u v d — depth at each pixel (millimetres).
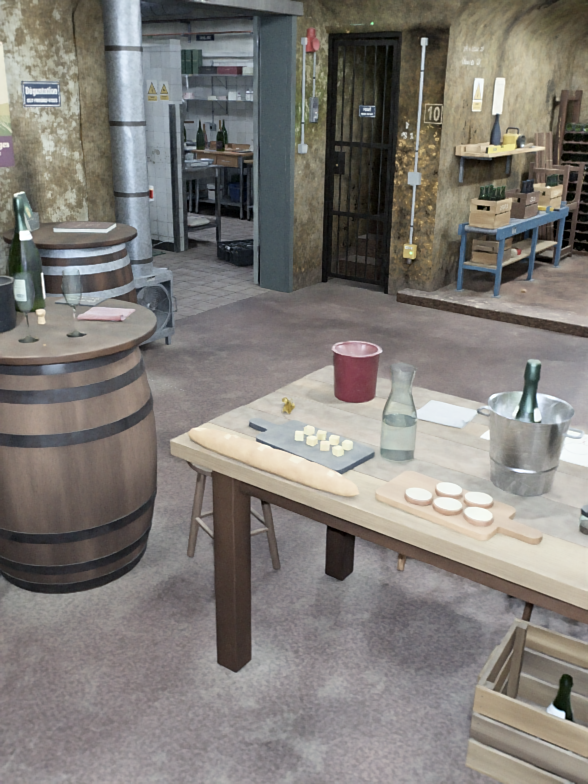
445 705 2269
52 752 2083
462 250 6453
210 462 2079
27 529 2573
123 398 2585
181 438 2163
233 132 10917
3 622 2585
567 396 4587
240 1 5463
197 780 2008
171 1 5136
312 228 6862
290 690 2316
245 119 10733
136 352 2689
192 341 5454
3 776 2006
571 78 8194
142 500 2761
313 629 2580
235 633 2323
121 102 4620
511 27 6582
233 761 2067
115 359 2551
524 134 7481
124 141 4700
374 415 2336
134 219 4874
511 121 7151
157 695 2287
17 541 2603
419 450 2116
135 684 2328
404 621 2626
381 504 1838
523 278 7081
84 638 2518
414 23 5917
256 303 6433
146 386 2740
